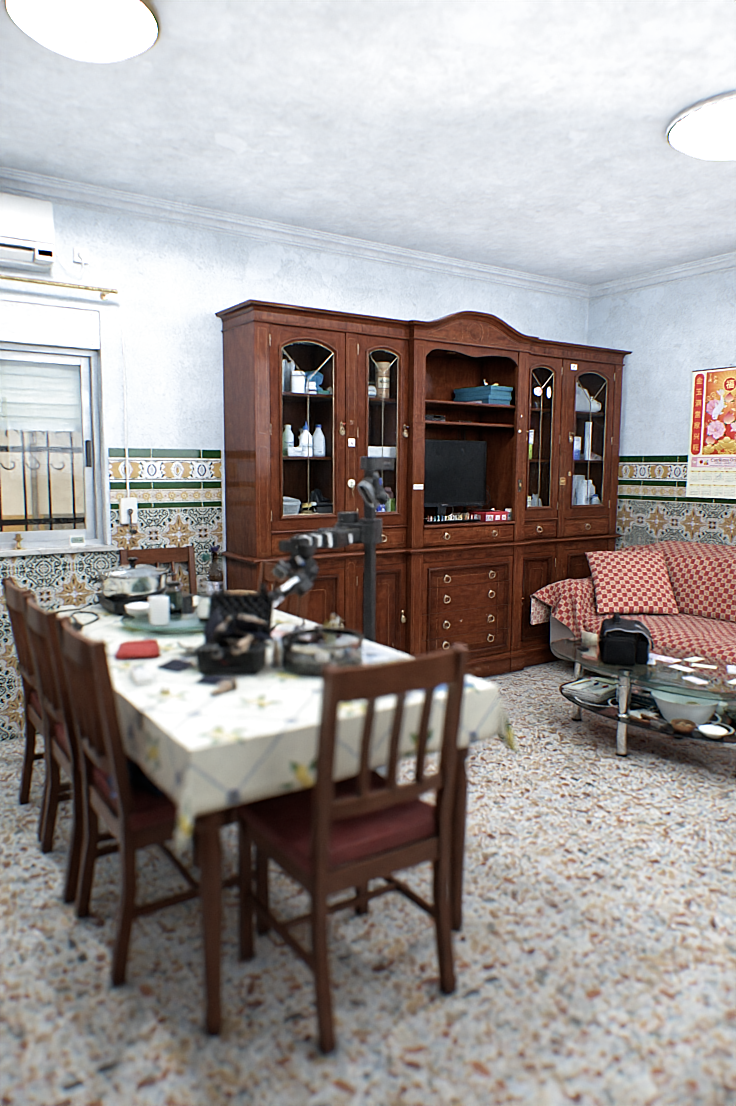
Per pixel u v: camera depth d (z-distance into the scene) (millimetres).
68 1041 1838
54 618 2308
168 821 2059
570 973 2095
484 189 3755
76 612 3219
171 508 4204
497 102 2858
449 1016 1928
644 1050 1819
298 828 1930
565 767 3532
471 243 4663
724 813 3071
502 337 4837
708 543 5179
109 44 2329
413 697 2075
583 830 2920
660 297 5380
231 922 2320
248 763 1764
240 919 2135
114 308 3942
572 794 3241
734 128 2868
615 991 2024
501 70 2627
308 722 1868
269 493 4084
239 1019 1914
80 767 2384
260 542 4083
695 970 2110
